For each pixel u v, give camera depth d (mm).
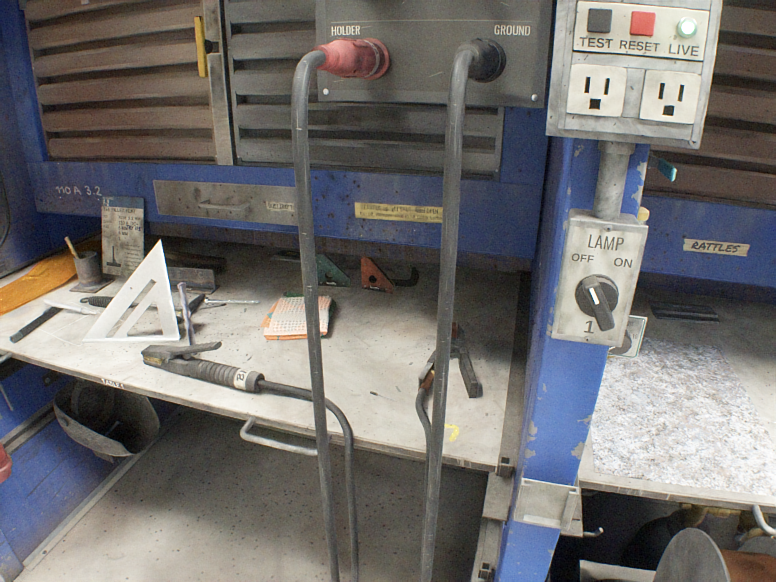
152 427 1540
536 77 486
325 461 533
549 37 467
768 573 462
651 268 923
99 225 1588
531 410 503
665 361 890
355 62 440
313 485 1775
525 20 466
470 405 784
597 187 363
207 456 1895
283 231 1124
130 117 1133
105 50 1083
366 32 514
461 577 1431
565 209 401
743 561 488
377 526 1611
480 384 836
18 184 1266
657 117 300
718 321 1022
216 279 1234
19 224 1289
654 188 882
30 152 1251
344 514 1656
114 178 1201
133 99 1157
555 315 394
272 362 894
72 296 1140
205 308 1084
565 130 335
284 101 1054
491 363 894
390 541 1556
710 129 810
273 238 1692
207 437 1996
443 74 511
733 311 1079
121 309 926
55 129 1216
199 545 1517
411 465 1872
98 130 1224
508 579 602
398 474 1829
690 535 553
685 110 293
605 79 314
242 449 1938
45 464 1449
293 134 383
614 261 362
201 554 1486
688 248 886
